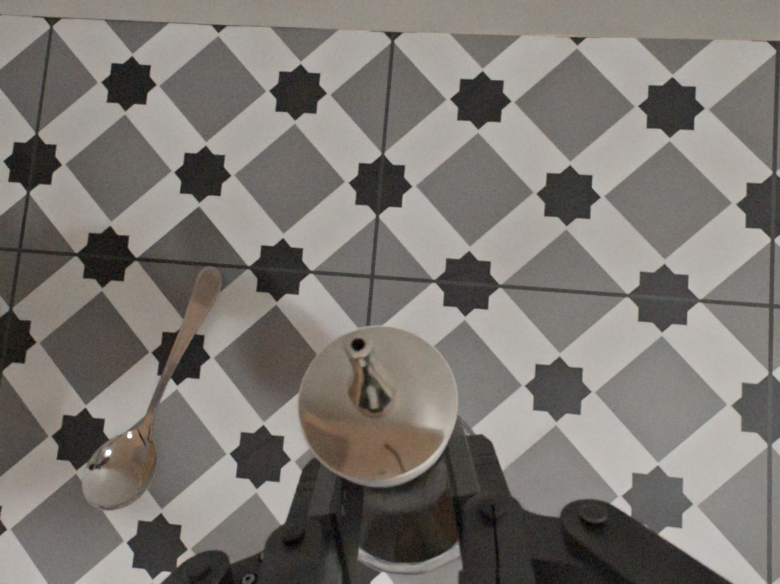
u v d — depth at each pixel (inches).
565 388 13.25
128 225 14.61
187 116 14.79
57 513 13.97
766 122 13.51
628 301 13.34
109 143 14.90
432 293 13.76
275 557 3.92
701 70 13.77
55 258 14.68
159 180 14.67
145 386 14.12
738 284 13.17
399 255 13.92
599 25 13.57
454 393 3.83
